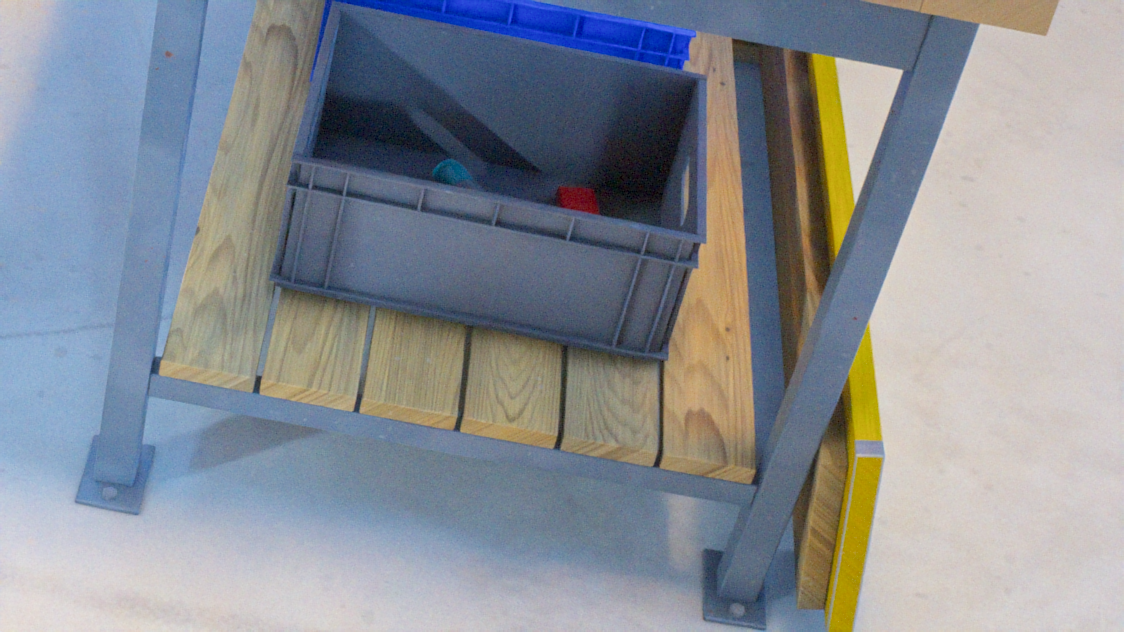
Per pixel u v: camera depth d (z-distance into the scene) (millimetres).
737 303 2326
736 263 2382
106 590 2171
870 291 1970
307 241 2240
